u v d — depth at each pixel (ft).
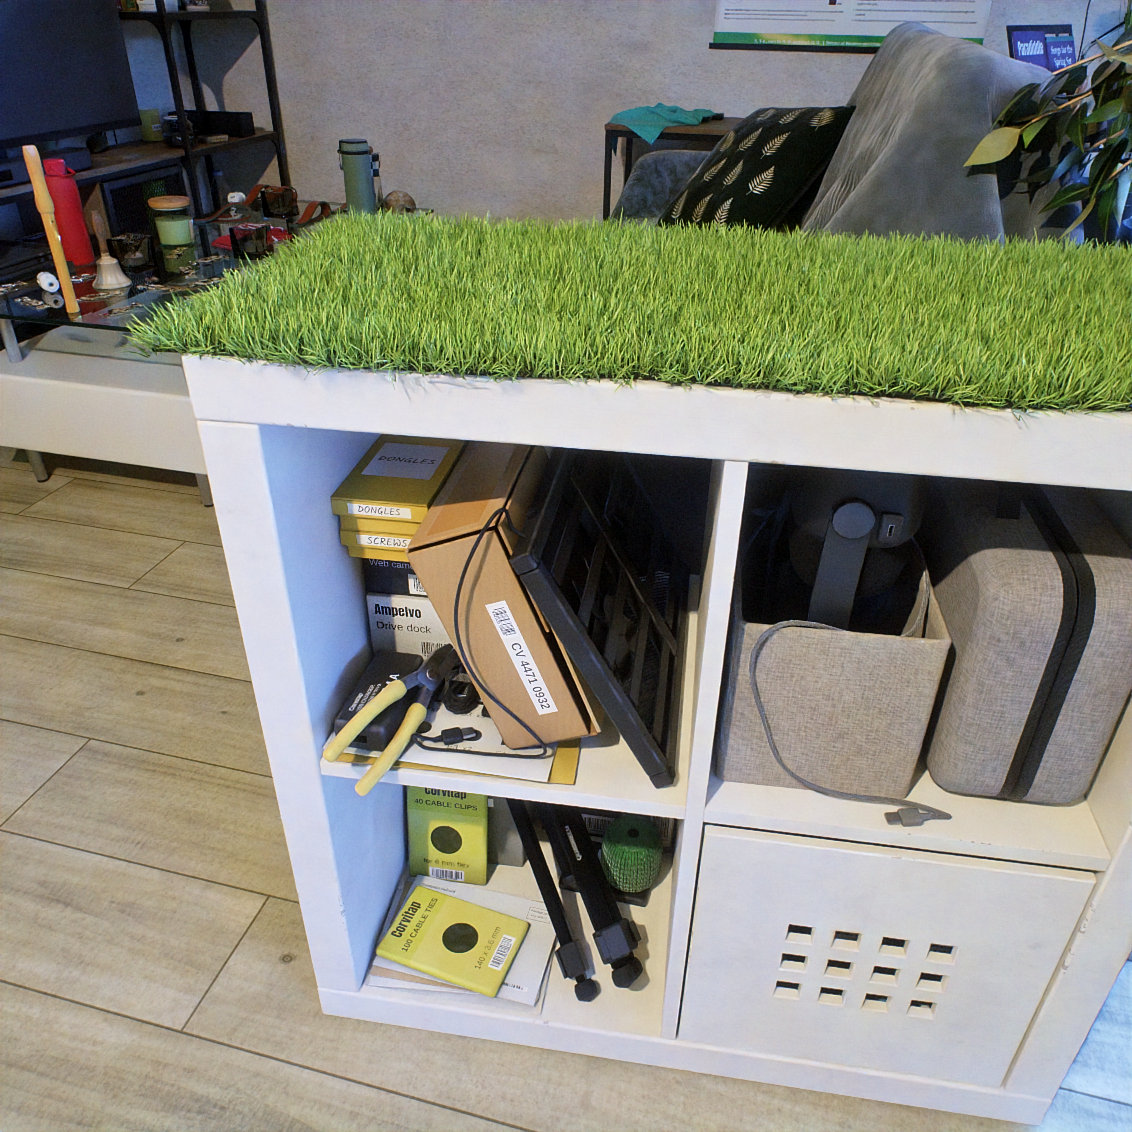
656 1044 3.235
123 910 3.859
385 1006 3.366
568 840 3.371
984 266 2.754
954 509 2.668
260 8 10.788
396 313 2.173
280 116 11.638
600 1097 3.231
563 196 11.256
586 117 10.735
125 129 10.585
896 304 2.349
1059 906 2.612
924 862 2.602
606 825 3.953
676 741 2.803
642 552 3.258
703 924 2.881
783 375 1.935
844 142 6.509
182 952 3.694
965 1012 2.912
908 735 2.524
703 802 2.610
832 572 2.360
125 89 9.504
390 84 11.103
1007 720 2.437
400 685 2.778
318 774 2.782
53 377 6.529
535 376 1.999
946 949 3.280
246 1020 3.454
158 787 4.457
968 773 2.550
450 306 2.346
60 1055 3.331
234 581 2.439
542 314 2.256
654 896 3.740
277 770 2.796
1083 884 2.555
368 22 10.811
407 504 2.635
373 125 11.401
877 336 2.122
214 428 2.204
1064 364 1.906
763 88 10.127
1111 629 2.255
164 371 6.663
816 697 2.499
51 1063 3.306
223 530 2.357
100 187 8.878
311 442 2.500
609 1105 3.208
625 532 3.190
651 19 10.063
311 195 12.063
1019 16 9.236
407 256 2.743
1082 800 2.673
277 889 3.960
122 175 9.138
